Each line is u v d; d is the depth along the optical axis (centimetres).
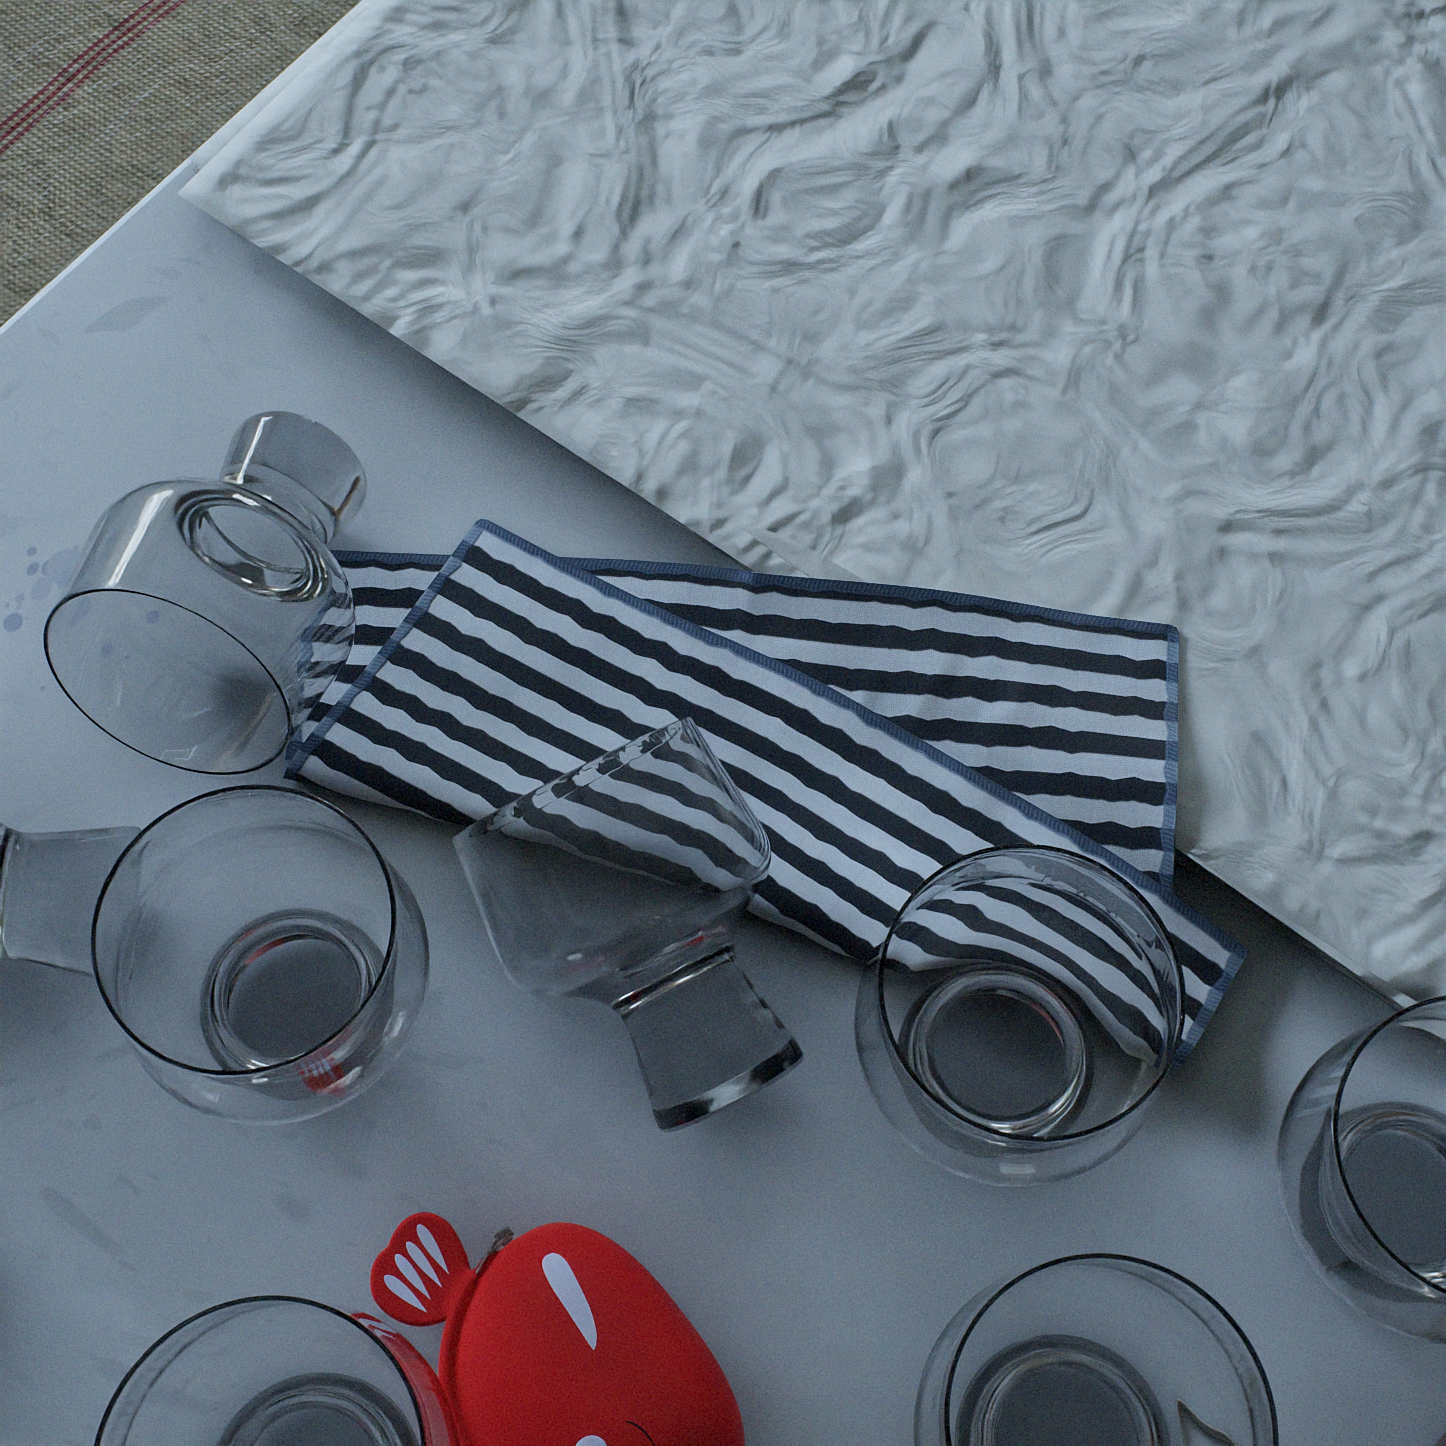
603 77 78.9
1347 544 71.0
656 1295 59.7
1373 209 76.6
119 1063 65.9
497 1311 59.7
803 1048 66.2
